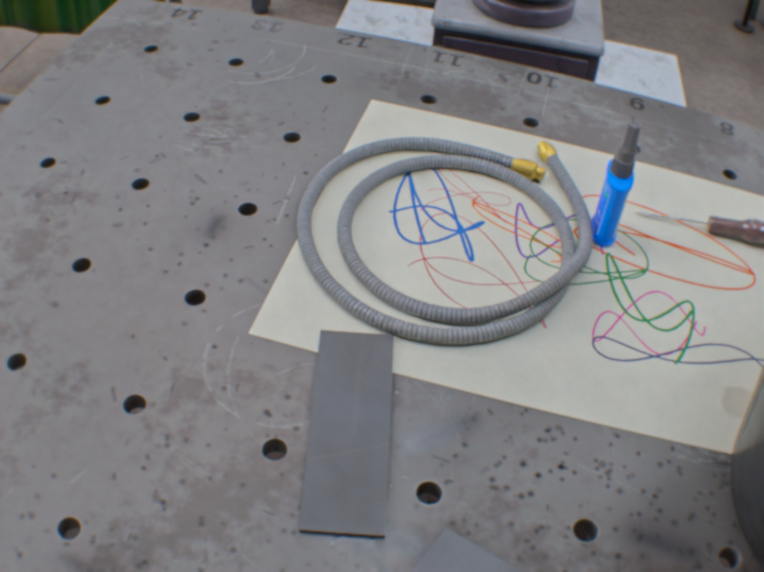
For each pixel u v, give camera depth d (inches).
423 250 25.13
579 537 44.50
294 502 19.06
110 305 22.85
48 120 28.80
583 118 30.65
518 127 29.89
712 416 21.38
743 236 26.08
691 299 24.41
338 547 18.32
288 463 19.79
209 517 18.58
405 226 25.81
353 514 18.80
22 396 20.41
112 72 31.13
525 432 20.83
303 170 27.41
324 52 32.67
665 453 20.53
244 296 23.43
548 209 26.33
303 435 20.39
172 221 25.37
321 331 22.53
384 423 20.62
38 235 24.60
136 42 32.77
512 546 18.56
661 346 23.04
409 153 28.35
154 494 18.86
